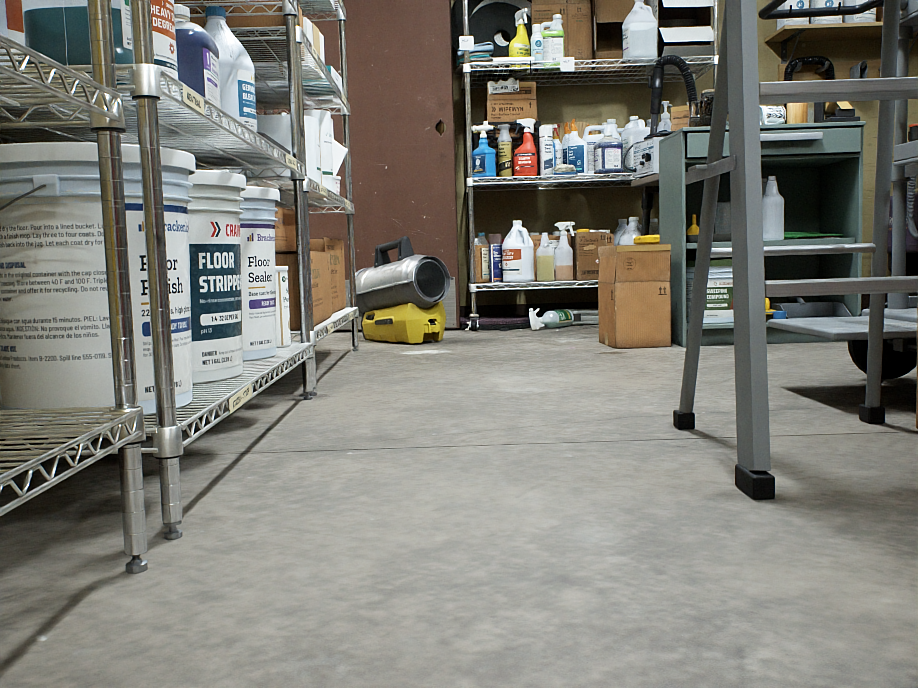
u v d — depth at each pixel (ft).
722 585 3.167
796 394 7.242
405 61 14.462
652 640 2.736
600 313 11.834
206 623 2.973
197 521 4.164
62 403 4.003
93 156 3.881
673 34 14.363
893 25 5.274
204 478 5.002
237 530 4.002
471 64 14.081
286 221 8.866
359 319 14.986
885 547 3.517
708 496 4.316
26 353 3.998
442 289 12.587
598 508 4.168
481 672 2.559
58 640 2.879
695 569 3.333
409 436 6.006
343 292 11.476
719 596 3.067
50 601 3.220
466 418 6.615
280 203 11.089
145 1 3.702
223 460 5.449
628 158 14.557
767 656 2.608
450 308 14.728
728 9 4.879
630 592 3.126
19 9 4.548
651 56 14.539
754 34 4.640
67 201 3.905
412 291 12.302
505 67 15.041
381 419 6.684
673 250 11.358
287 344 7.404
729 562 3.397
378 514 4.181
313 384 7.974
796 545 3.569
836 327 6.658
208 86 5.232
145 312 4.115
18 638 2.907
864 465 4.836
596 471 4.878
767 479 4.216
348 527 3.992
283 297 7.348
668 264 11.005
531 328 14.688
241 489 4.730
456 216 14.647
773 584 3.163
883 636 2.720
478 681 2.505
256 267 6.388
